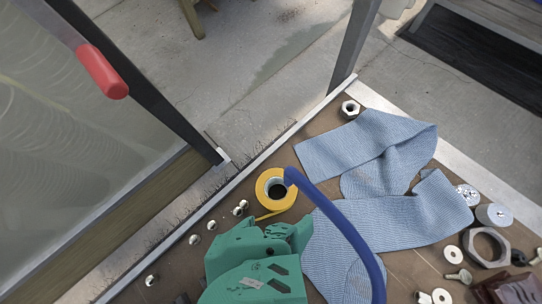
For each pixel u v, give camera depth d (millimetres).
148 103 550
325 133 381
